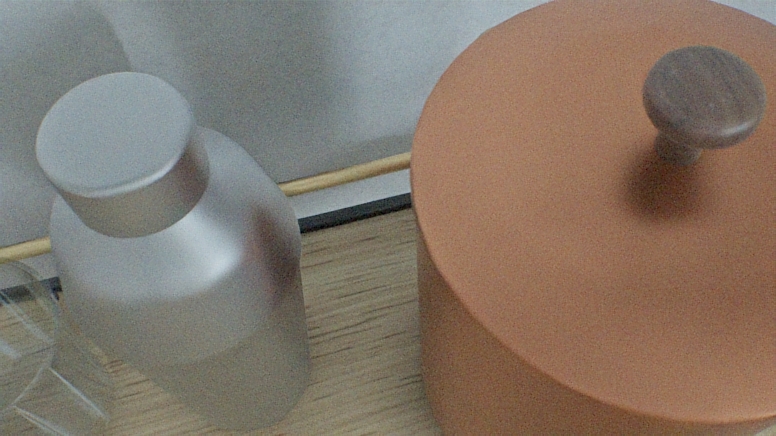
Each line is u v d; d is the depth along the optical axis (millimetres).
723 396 188
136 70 397
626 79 232
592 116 225
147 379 388
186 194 216
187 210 221
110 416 379
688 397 189
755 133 219
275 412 356
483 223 213
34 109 402
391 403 376
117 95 213
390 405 375
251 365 283
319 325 399
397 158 397
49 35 363
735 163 214
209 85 420
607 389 191
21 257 380
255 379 299
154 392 385
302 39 408
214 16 379
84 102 212
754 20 254
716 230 203
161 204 210
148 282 224
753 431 215
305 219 429
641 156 216
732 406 188
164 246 222
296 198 539
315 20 398
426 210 221
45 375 392
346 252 421
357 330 397
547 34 249
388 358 388
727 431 204
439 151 230
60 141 206
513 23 258
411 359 387
